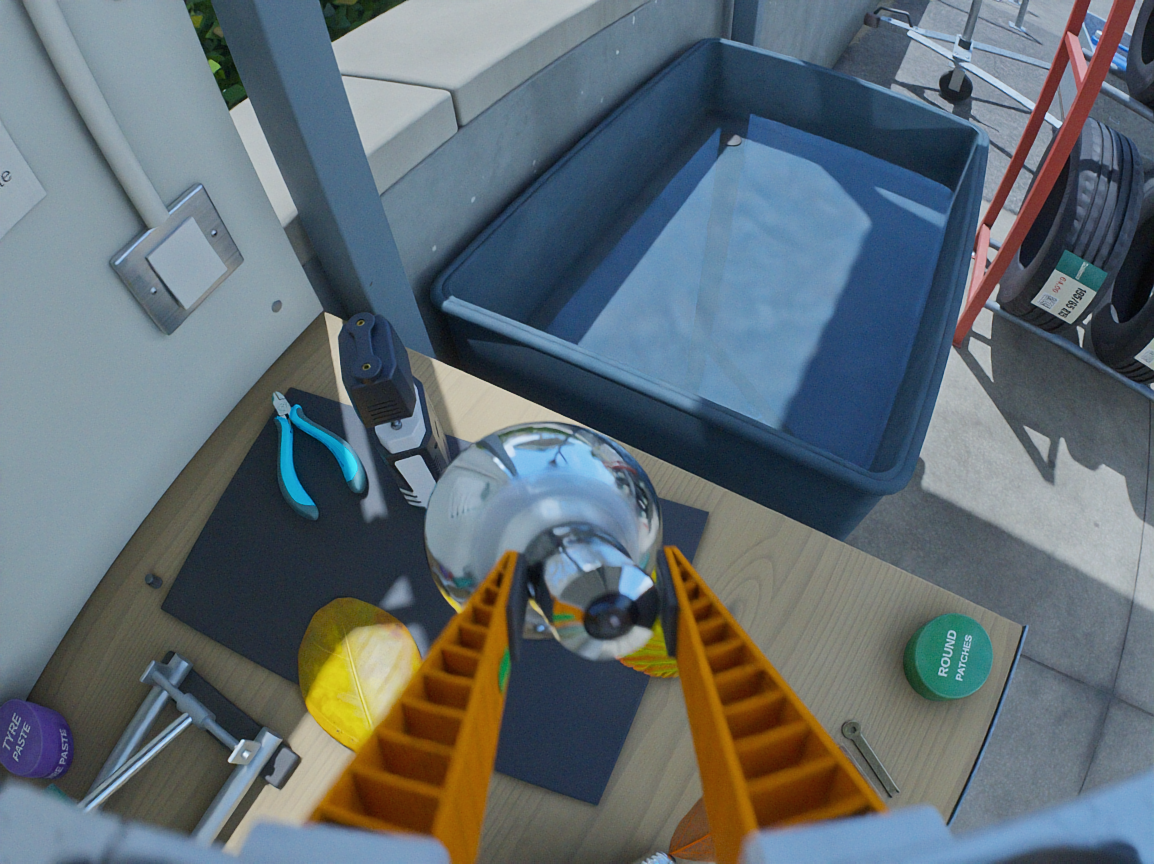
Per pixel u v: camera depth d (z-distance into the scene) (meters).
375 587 0.449
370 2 1.040
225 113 0.375
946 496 1.414
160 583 0.455
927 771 0.365
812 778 0.082
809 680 0.406
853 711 0.392
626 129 0.918
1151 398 1.388
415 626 0.434
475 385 0.534
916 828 0.063
